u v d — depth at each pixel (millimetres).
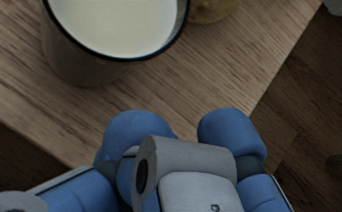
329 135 1382
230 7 328
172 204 92
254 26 398
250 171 170
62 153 323
